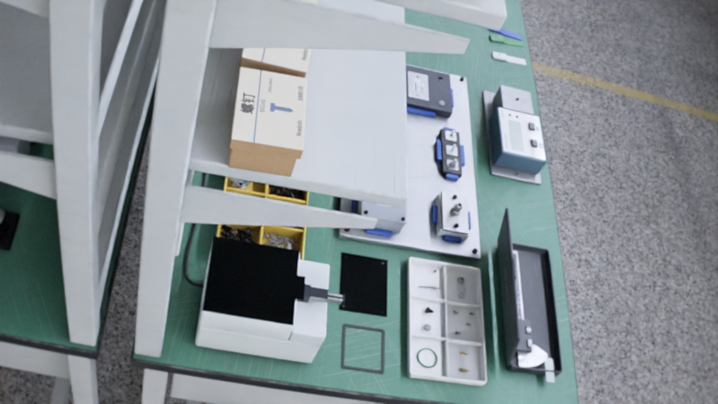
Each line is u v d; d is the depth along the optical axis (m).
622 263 2.573
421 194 1.465
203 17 0.629
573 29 3.265
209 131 0.872
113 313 2.015
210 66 0.928
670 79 3.264
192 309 1.227
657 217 2.745
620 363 2.337
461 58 1.737
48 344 1.132
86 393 1.361
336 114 0.935
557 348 1.345
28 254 1.202
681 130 3.078
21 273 1.181
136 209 2.213
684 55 3.411
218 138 0.869
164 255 0.927
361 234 1.379
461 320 1.341
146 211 0.854
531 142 1.563
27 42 0.879
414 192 1.463
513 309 1.251
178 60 0.669
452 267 1.392
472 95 1.675
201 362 1.181
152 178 0.806
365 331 1.285
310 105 0.932
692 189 2.888
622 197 2.753
